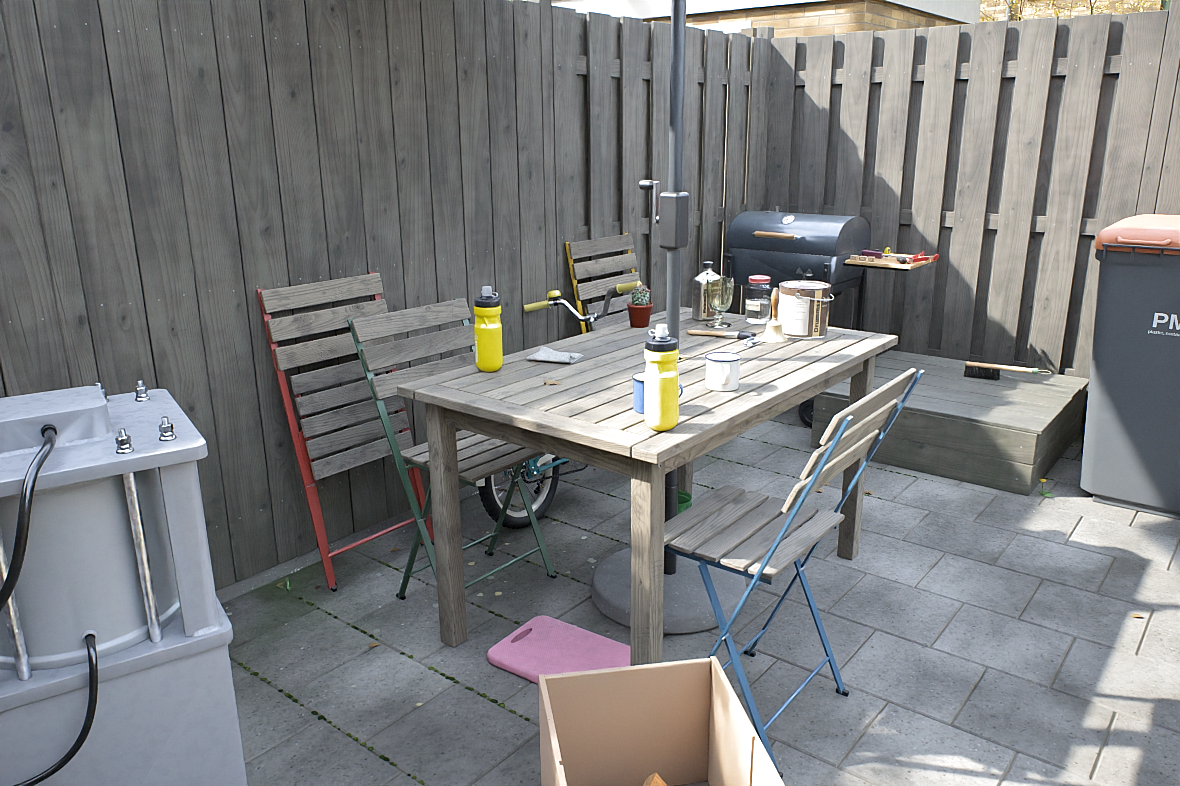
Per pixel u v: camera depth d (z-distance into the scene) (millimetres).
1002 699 2193
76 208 2167
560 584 2763
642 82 3888
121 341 2305
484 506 3008
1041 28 3827
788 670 2317
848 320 4678
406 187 2939
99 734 1525
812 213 4667
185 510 1531
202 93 2359
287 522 2800
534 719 2132
